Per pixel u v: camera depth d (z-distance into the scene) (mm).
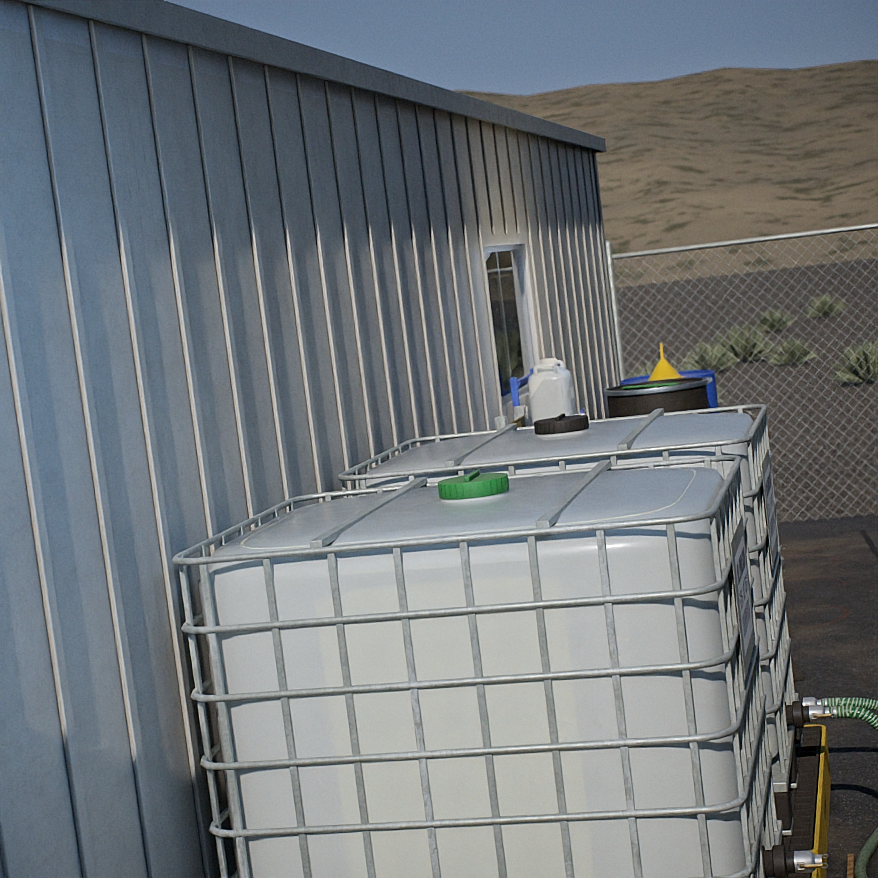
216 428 4559
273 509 4639
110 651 3824
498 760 3835
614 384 11551
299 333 5272
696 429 5261
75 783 3578
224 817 4106
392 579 3835
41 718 3490
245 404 4786
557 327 9688
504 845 3855
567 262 10221
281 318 5147
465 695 3833
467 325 7522
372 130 6322
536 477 4571
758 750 4328
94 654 3746
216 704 4047
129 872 3813
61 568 3635
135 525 4012
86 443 3805
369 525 4048
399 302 6452
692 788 3785
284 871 3977
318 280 5530
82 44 3977
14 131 3614
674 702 3763
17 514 3473
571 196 10548
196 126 4623
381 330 6164
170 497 4224
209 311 4589
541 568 3765
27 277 3609
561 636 3774
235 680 3963
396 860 3910
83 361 3799
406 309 6552
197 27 4476
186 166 4527
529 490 4291
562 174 10265
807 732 6043
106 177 4037
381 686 3857
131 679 3885
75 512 3722
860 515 11881
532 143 9467
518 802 3837
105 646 3802
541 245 9392
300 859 3961
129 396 4047
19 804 3372
